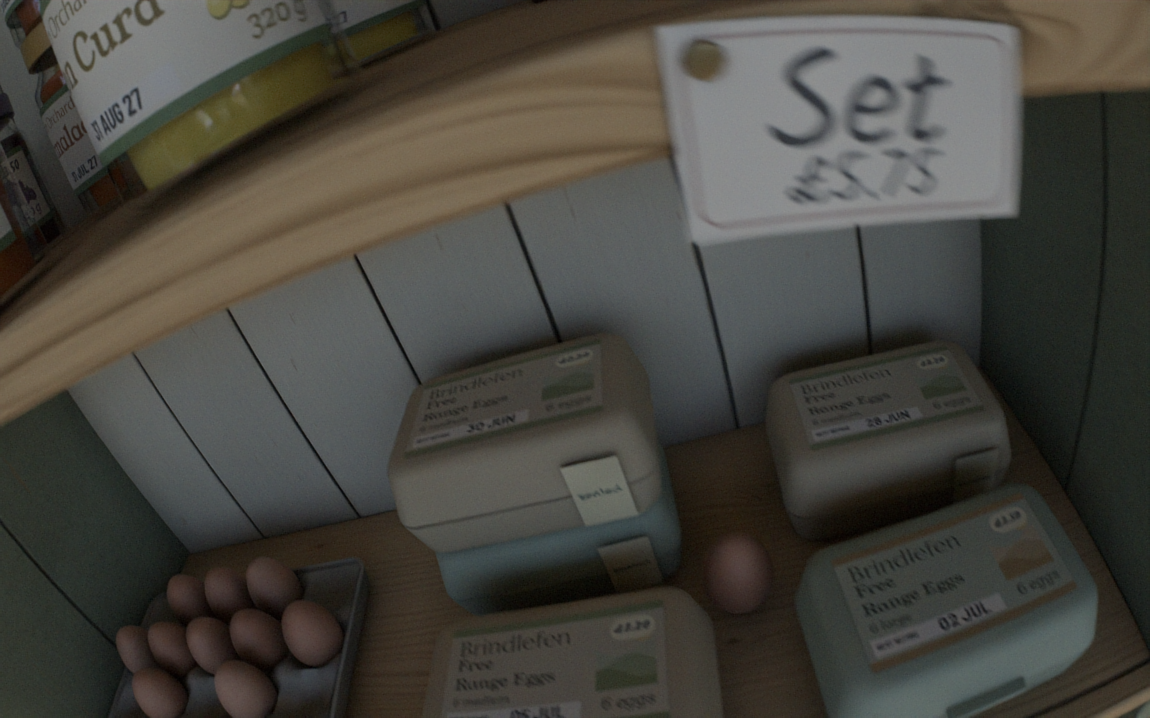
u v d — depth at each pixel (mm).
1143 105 189
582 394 381
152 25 101
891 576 307
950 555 302
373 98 122
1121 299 263
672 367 498
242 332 475
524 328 477
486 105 96
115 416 521
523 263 447
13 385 125
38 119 350
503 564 419
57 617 430
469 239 436
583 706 309
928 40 85
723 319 473
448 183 104
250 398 511
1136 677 258
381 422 527
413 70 147
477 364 495
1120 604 296
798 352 489
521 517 389
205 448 543
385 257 442
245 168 111
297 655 435
